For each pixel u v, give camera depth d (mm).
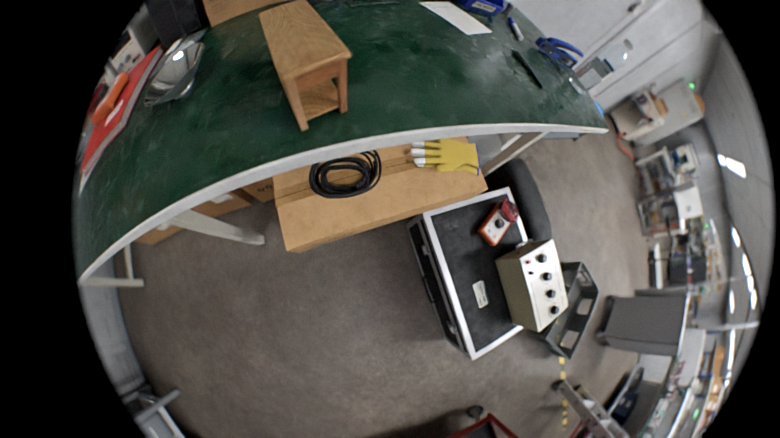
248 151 158
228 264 710
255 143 161
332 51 120
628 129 2140
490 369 981
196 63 109
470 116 245
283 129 173
